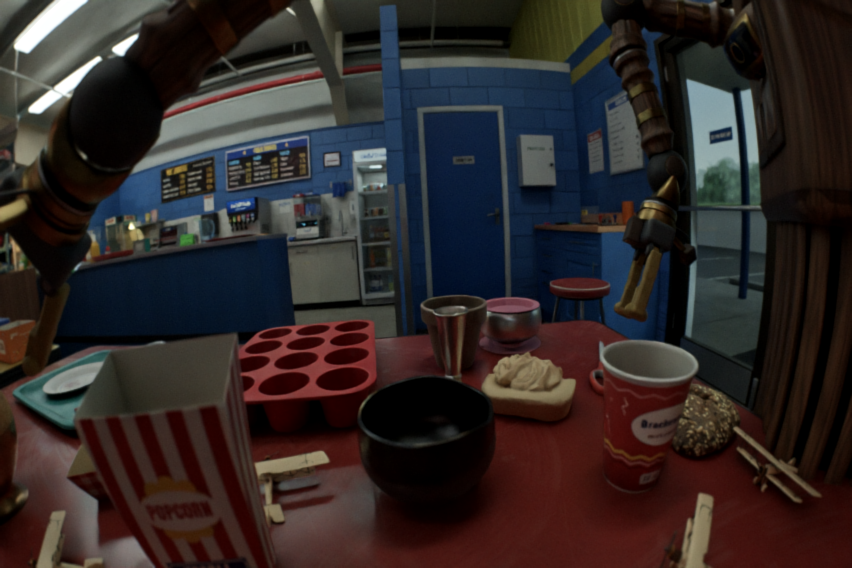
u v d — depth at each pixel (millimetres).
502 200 3346
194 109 4301
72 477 188
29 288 1925
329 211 5041
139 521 133
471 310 508
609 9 444
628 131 2305
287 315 2767
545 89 3152
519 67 3111
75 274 2211
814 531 112
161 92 158
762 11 158
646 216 438
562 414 373
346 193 5009
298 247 4504
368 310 4455
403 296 2307
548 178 3150
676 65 1663
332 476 311
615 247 2088
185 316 2306
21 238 124
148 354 176
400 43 4690
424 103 3150
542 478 287
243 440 182
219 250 2242
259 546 166
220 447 148
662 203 424
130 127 146
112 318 2283
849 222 117
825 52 98
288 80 4396
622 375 231
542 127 3215
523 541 220
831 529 100
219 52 171
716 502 196
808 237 184
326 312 4492
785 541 124
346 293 4622
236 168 4835
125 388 169
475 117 3201
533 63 3105
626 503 232
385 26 2018
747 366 1340
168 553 142
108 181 159
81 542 158
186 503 144
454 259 3411
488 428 254
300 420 395
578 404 405
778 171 219
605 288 1562
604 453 272
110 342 2302
